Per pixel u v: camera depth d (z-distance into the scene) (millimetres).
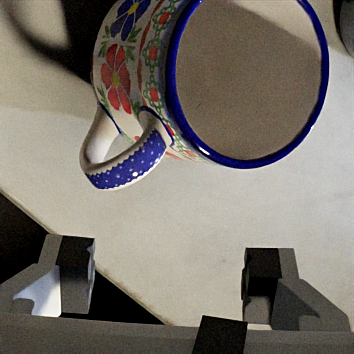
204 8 388
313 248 447
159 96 299
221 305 421
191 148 302
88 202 383
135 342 165
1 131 363
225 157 303
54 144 374
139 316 1423
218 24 391
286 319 198
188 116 394
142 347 163
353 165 457
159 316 407
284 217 436
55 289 207
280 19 342
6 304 188
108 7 383
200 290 414
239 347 160
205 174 411
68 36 375
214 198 415
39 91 370
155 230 400
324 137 446
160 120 305
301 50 337
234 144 350
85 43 379
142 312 1425
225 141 361
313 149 442
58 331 168
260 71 372
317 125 443
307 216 443
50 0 370
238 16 375
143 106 313
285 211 436
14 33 363
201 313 415
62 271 207
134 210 394
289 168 436
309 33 326
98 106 352
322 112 444
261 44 369
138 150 291
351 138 455
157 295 403
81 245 215
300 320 182
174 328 170
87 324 171
